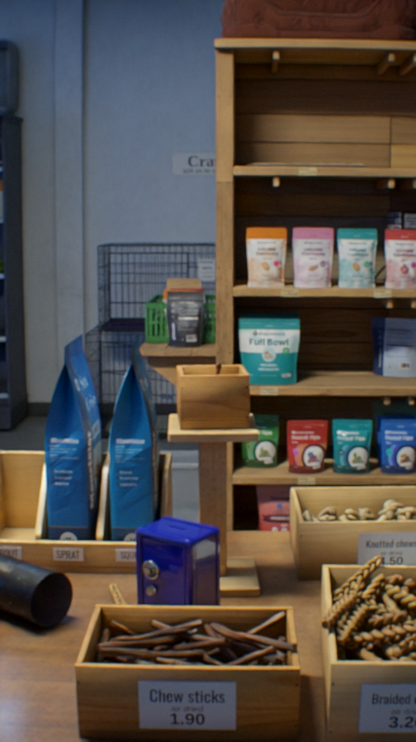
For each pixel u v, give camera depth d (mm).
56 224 6314
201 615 1442
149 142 6252
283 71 3673
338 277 3805
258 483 3549
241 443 3933
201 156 6253
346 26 3259
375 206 3752
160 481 2079
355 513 1945
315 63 3642
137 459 1863
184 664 1281
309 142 3720
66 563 1875
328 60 3559
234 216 3687
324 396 3889
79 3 6057
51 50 6164
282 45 3267
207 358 3882
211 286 6402
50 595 1688
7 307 5987
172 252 5818
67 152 6230
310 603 1734
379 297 3659
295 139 3718
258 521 3900
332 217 3765
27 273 6427
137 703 1253
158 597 1613
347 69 3663
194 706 1250
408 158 3715
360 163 3725
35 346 6511
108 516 1971
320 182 3744
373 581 1499
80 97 6165
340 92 3679
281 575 1873
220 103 3350
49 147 6277
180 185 6294
